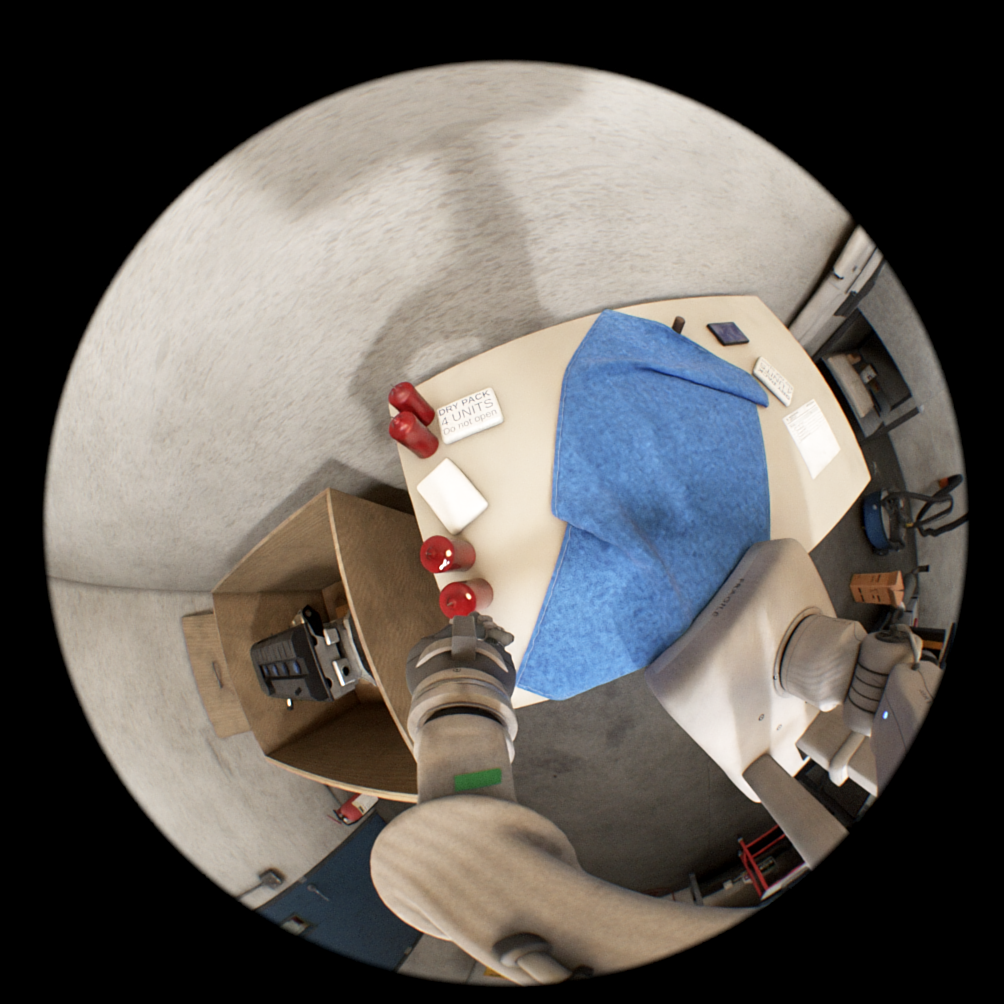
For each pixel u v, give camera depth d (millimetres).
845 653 85
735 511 325
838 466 264
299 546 662
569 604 364
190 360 162
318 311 266
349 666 626
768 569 227
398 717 397
